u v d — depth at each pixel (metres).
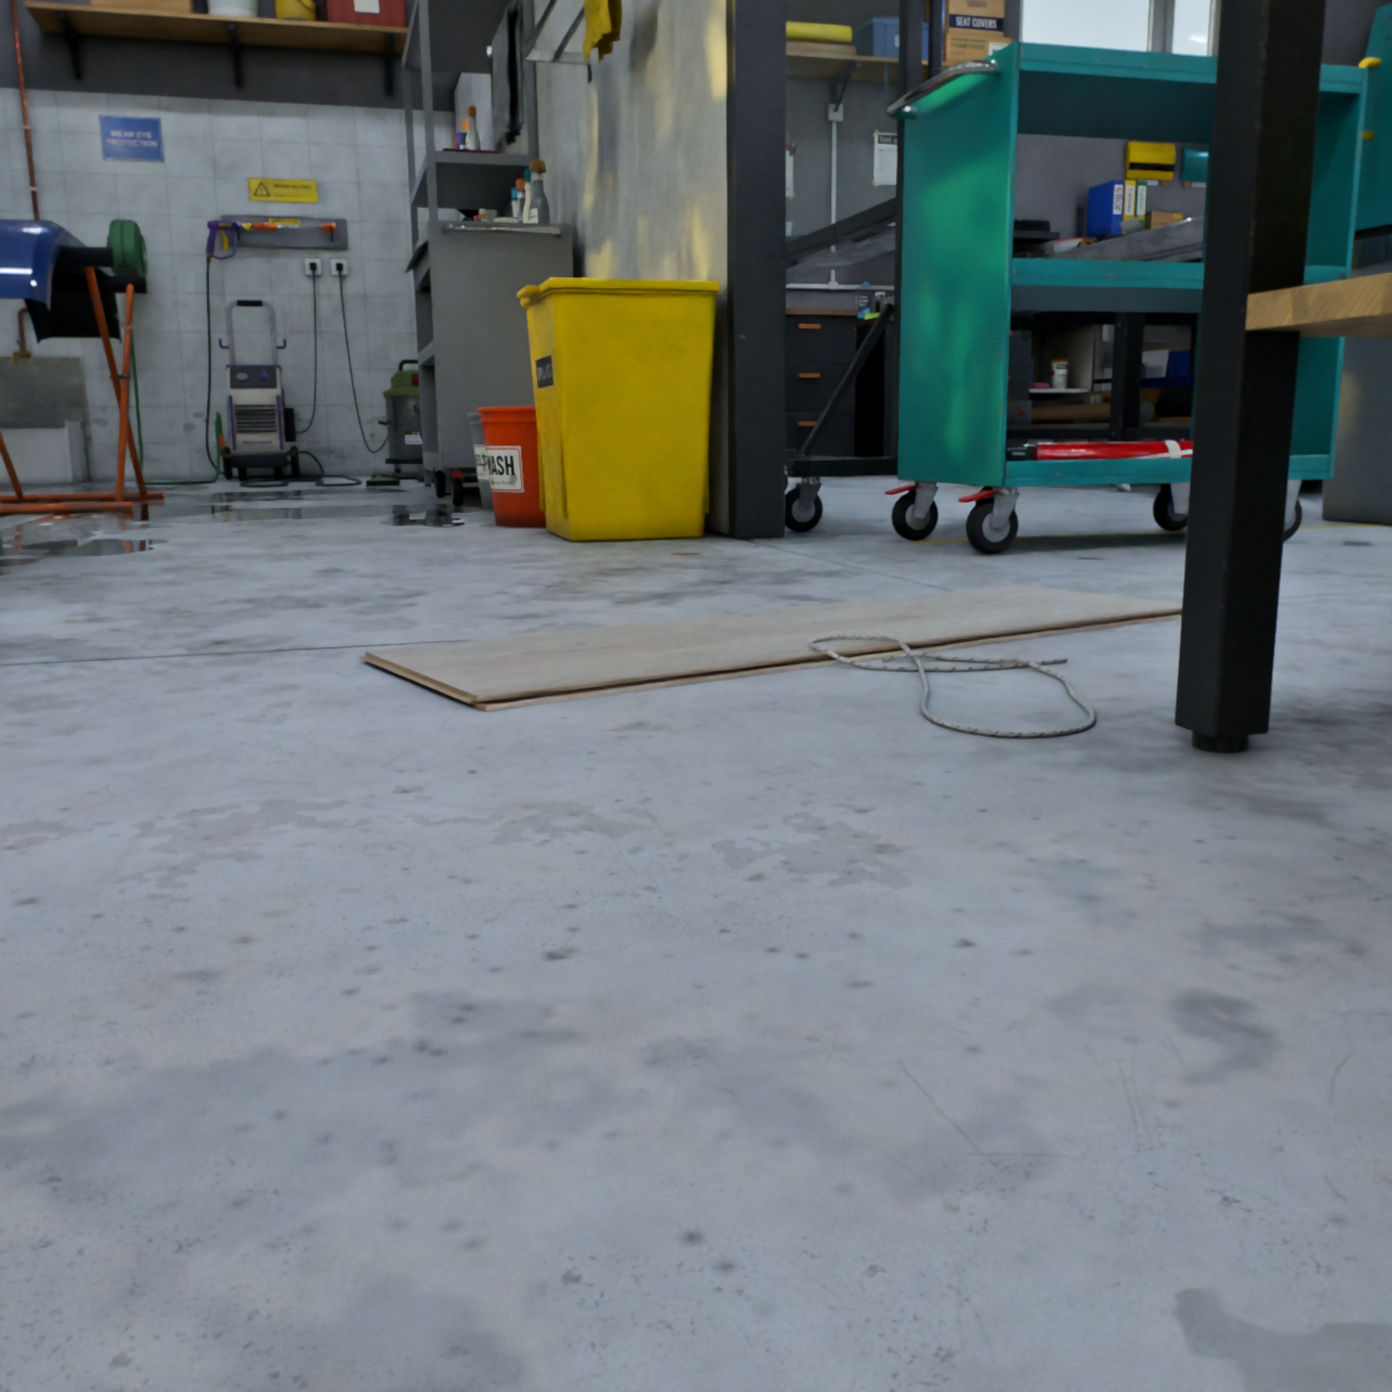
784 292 2.641
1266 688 0.874
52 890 0.640
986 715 1.007
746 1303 0.330
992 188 2.199
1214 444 0.850
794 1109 0.424
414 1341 0.318
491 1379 0.305
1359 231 3.684
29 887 0.644
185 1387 0.303
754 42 2.531
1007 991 0.512
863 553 2.360
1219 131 0.826
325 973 0.537
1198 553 0.873
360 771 0.861
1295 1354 0.310
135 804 0.789
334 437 7.384
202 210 6.982
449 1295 0.335
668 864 0.667
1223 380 0.838
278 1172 0.392
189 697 1.114
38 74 6.658
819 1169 0.390
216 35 6.712
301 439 7.339
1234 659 0.862
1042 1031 0.477
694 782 0.824
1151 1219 0.363
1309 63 0.794
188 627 1.530
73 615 1.647
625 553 2.415
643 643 1.300
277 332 7.198
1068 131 2.556
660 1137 0.408
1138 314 4.813
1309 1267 0.342
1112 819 0.735
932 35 6.071
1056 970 0.531
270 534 3.000
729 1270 0.343
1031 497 4.241
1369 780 0.810
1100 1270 0.341
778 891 0.626
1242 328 0.818
